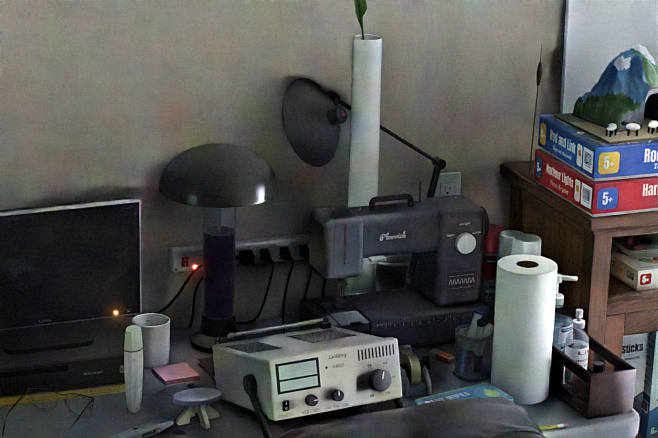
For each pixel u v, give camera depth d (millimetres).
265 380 3520
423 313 4037
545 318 3731
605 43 4324
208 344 4001
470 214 4027
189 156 3860
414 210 4011
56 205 3822
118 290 3895
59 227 3803
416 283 4355
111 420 3658
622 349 4136
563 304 4154
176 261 4090
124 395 3776
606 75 4047
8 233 3764
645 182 3956
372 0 4105
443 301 4066
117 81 3952
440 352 4003
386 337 4013
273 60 4064
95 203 3828
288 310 4257
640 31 4348
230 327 4015
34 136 3922
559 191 4059
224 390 3716
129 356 3643
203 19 3979
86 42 3902
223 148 3874
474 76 4250
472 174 4323
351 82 4145
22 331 3884
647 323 4095
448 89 4236
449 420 2851
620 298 4069
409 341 4037
